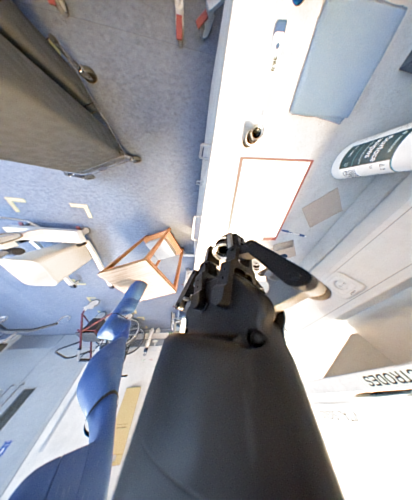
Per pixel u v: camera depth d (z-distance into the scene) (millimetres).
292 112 261
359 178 361
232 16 196
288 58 224
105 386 246
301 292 53
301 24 204
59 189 1030
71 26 602
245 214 405
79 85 602
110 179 1009
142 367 2319
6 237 837
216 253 149
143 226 1288
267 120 273
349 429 380
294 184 356
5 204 1074
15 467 1452
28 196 1047
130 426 1698
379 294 312
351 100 253
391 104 270
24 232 929
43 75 404
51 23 594
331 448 419
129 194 1088
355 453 363
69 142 521
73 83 563
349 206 415
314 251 517
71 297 1977
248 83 239
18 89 313
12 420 1773
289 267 57
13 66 315
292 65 229
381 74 242
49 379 2178
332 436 419
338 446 402
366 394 212
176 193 1108
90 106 667
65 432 1633
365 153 267
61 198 1073
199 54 673
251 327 55
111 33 620
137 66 684
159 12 595
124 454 1533
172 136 871
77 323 2549
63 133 468
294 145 303
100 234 1313
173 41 644
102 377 260
